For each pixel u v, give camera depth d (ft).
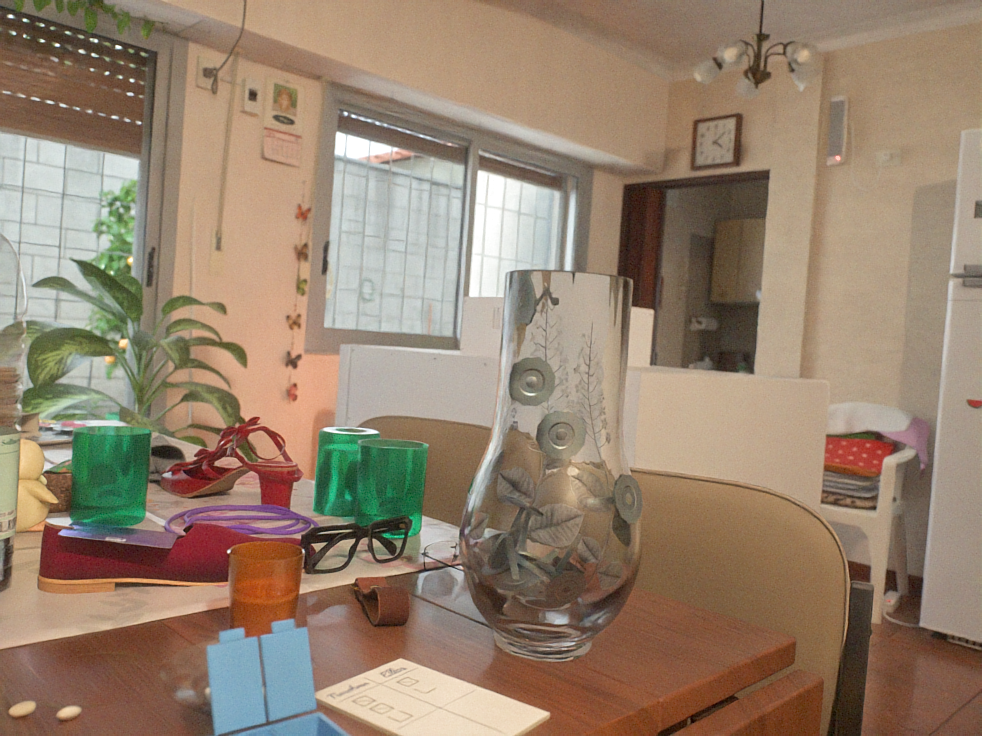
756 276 23.422
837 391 13.158
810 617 3.127
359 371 8.579
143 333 8.233
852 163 12.989
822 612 3.117
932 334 12.183
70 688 1.744
